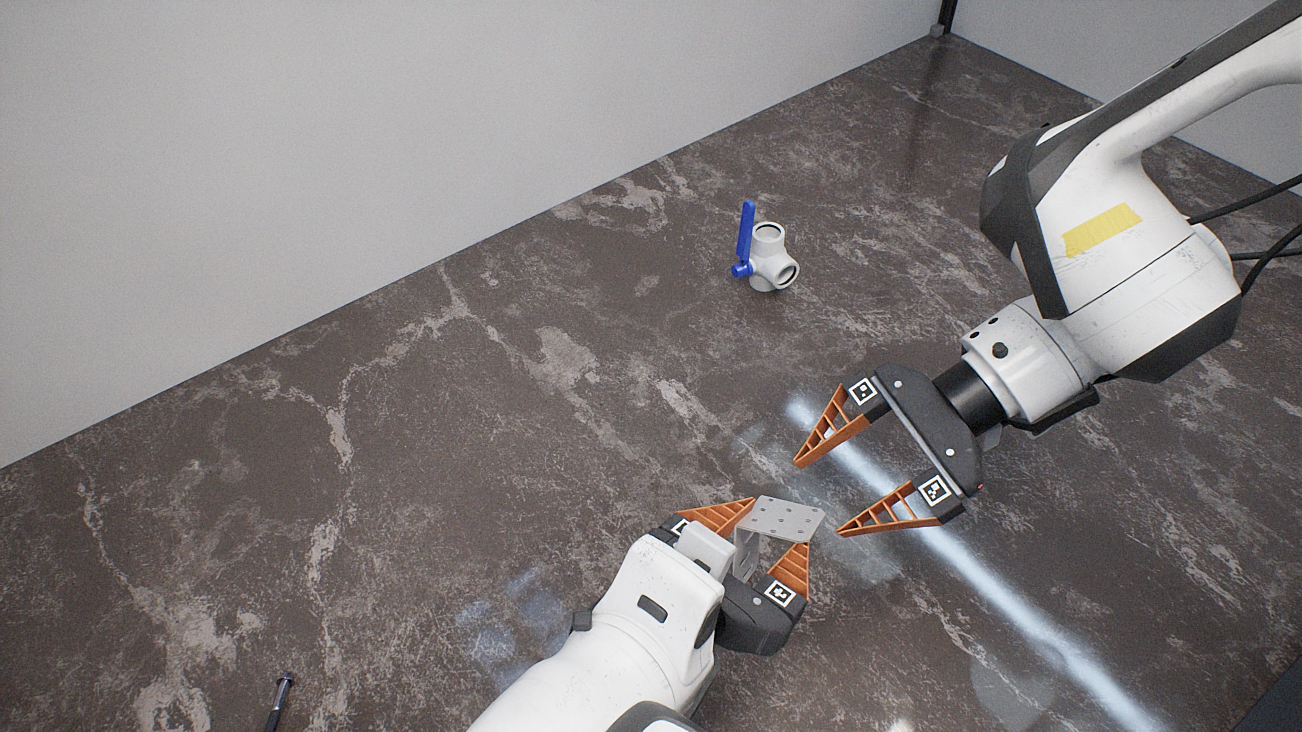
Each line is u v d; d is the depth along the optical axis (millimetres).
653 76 1149
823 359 972
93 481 916
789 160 1237
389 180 1004
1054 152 492
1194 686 702
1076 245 497
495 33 963
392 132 965
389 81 922
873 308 1022
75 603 817
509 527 846
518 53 998
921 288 1041
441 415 949
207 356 1007
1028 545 799
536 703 439
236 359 1029
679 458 890
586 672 461
